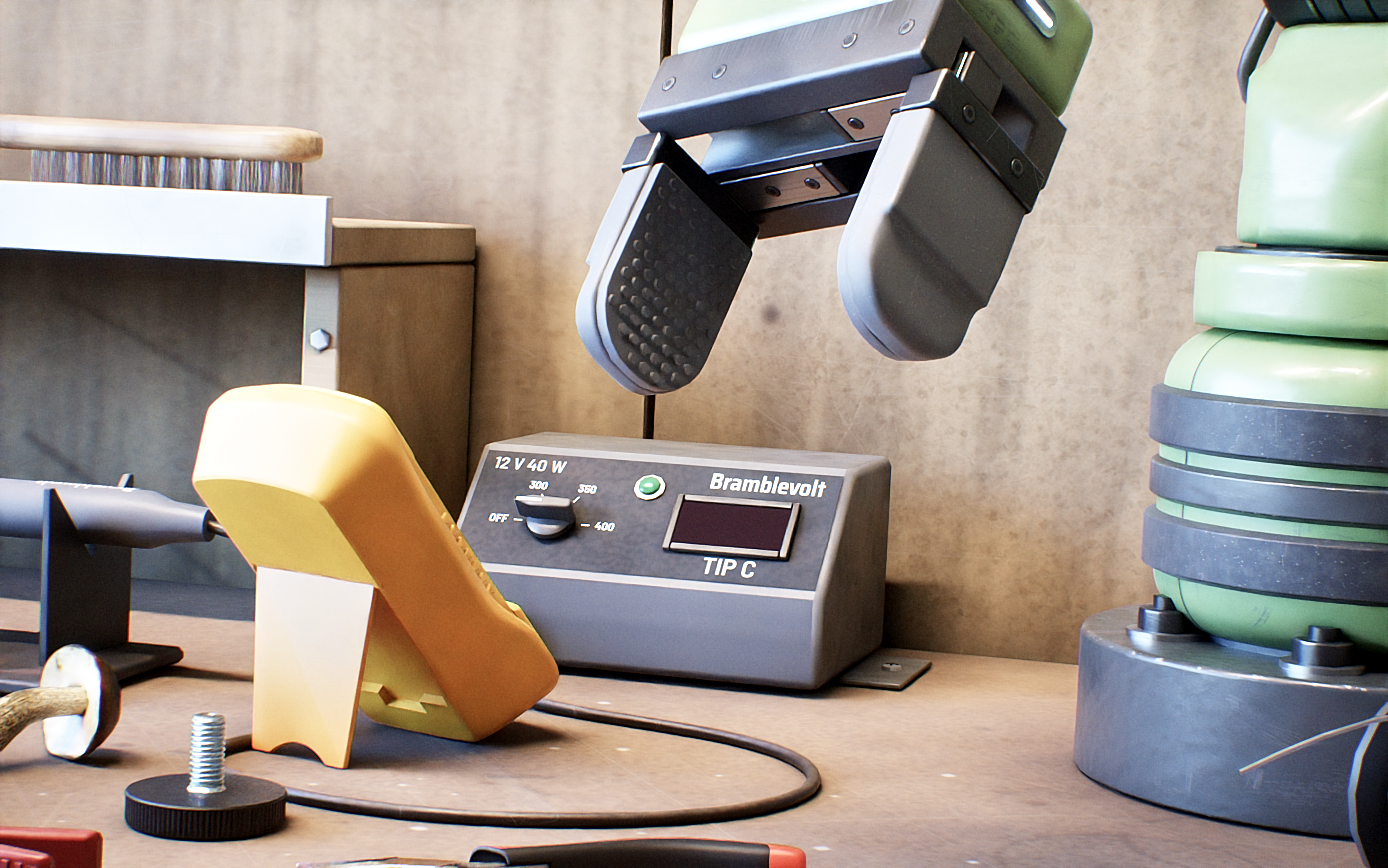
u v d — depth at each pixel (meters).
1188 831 0.804
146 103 1.193
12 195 1.036
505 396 1.157
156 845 0.728
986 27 0.639
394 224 1.068
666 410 1.138
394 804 0.772
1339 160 0.831
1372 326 0.817
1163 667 0.830
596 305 0.662
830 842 0.768
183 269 1.194
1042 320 1.092
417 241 1.087
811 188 0.683
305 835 0.747
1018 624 1.103
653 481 1.027
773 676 0.989
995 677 1.054
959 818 0.806
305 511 0.812
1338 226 0.831
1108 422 1.088
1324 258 0.827
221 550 1.199
